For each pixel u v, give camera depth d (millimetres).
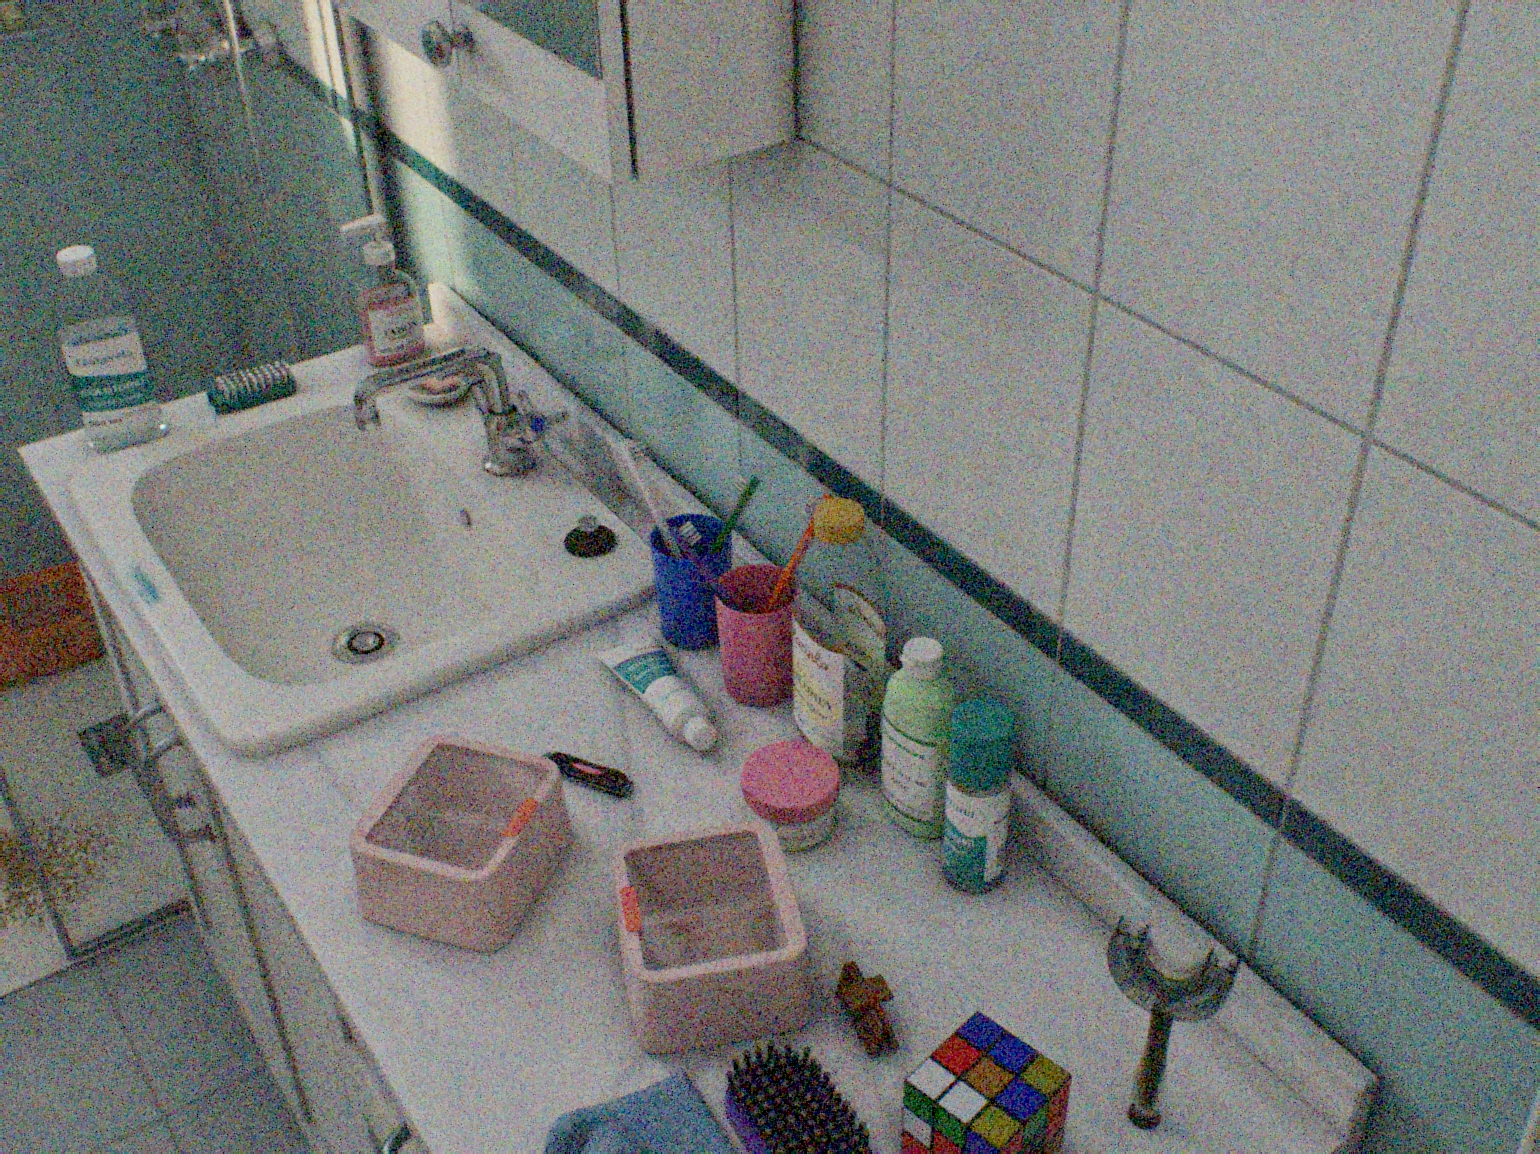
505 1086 1078
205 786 1578
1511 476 788
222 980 2240
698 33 1105
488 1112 1062
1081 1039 1098
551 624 1448
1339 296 837
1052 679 1171
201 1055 2141
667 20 1087
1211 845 1083
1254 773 1022
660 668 1377
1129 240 950
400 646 1663
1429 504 835
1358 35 774
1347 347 844
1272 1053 1065
